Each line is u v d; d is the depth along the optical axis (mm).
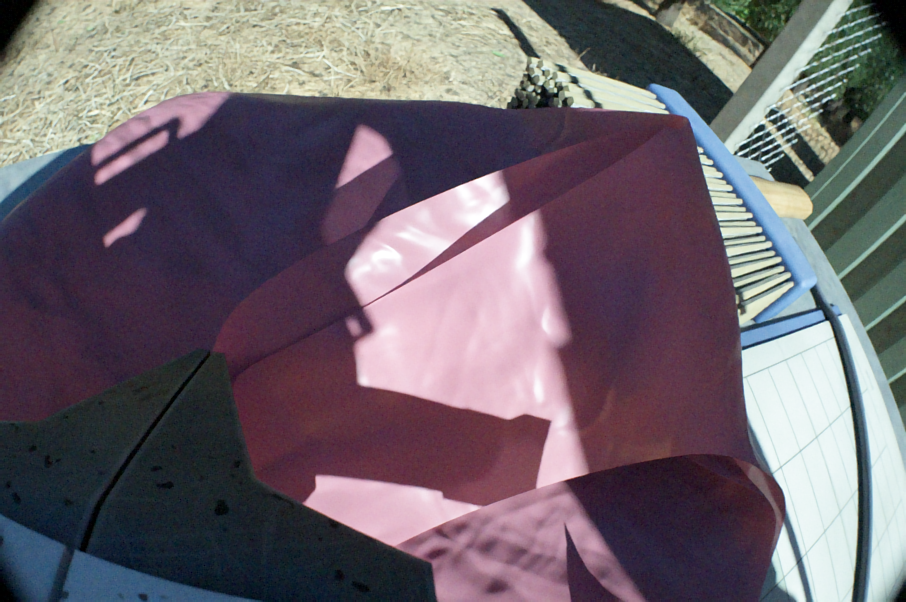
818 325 237
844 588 140
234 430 62
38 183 127
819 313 250
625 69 2494
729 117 1153
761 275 174
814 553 146
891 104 852
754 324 216
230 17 1606
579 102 187
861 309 1140
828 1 702
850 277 1183
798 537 148
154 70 1313
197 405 65
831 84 5187
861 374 235
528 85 210
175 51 1386
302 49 1590
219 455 55
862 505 172
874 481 187
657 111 224
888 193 966
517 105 220
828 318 250
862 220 1087
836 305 270
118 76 1247
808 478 167
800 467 169
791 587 133
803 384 199
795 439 176
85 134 1064
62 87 1141
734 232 181
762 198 213
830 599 135
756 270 182
